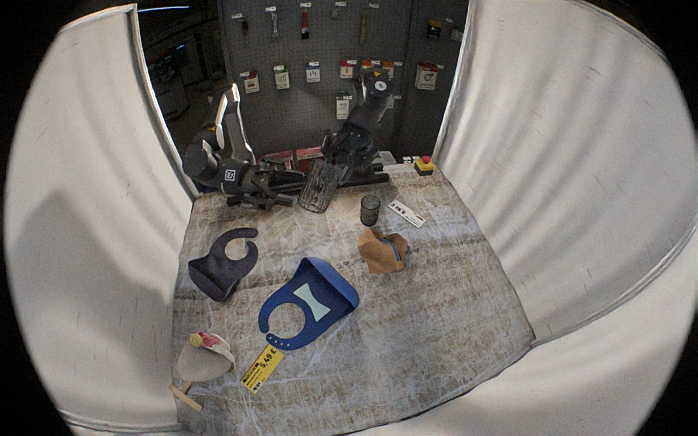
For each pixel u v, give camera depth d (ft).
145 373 0.968
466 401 1.221
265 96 4.556
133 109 1.251
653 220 0.430
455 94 2.508
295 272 2.210
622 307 0.635
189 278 2.035
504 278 2.211
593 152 0.958
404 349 1.763
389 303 2.047
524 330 1.787
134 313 1.142
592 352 0.595
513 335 1.769
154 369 1.109
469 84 2.219
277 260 2.283
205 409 1.194
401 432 1.061
